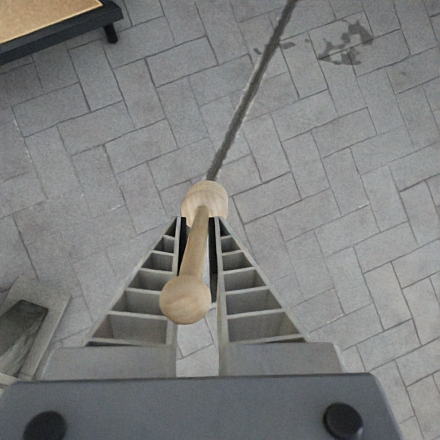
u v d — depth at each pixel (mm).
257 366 89
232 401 68
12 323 931
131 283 116
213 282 125
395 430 64
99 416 65
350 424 63
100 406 66
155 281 122
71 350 91
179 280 91
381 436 64
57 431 61
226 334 100
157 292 112
